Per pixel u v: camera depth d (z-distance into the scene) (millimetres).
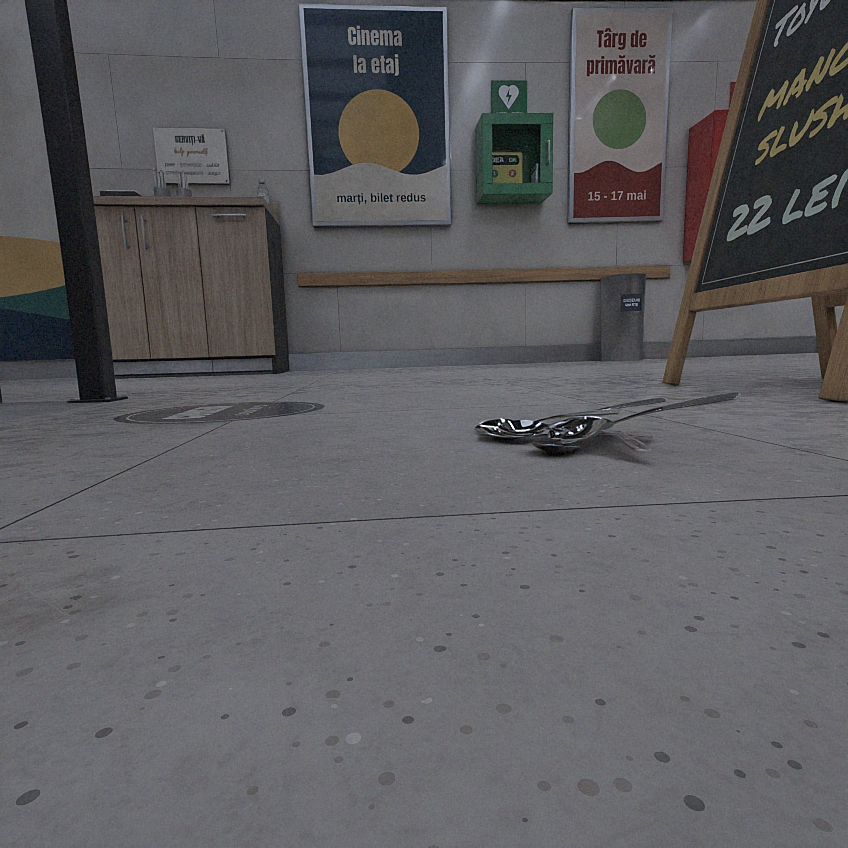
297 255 3351
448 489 386
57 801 125
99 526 327
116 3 3100
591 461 465
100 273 1331
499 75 3314
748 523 296
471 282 3440
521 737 139
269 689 162
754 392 1039
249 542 289
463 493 374
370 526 309
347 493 384
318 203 3290
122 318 2877
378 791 124
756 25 1198
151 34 3132
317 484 413
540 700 153
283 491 395
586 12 3280
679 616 198
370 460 499
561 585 225
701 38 3387
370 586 230
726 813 116
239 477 446
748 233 1103
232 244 2874
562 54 3330
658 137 3409
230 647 186
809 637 183
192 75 3175
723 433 587
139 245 2837
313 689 161
